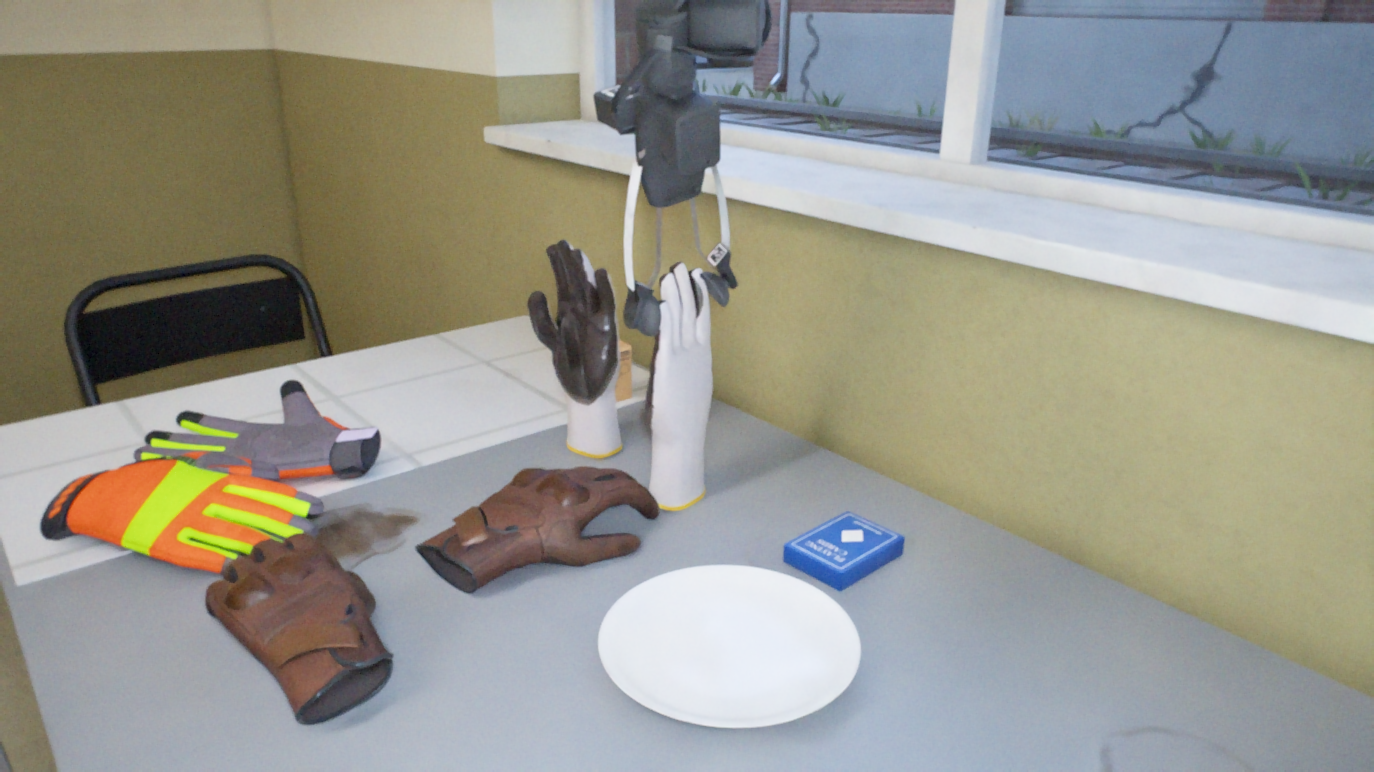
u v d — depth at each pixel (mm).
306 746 660
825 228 1061
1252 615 793
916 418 1021
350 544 902
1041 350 889
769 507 977
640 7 733
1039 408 904
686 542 913
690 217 1235
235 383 1272
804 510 972
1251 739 674
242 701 701
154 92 2153
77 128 2081
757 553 896
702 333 947
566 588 840
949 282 951
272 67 2292
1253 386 753
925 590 841
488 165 1611
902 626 793
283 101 2311
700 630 775
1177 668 745
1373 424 695
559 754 655
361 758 650
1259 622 790
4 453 1072
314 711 683
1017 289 894
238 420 1075
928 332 984
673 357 916
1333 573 738
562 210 1465
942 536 927
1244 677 736
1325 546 738
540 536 840
